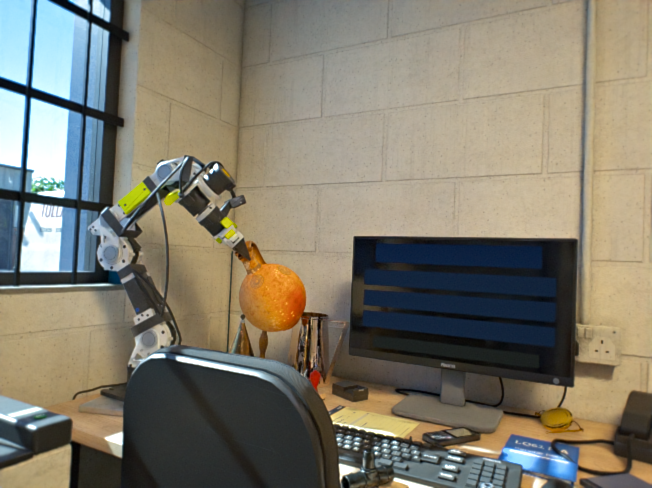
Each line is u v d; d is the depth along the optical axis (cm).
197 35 151.8
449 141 133.7
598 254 114.7
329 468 60.1
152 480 74.1
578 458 89.7
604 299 113.7
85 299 119.0
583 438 100.7
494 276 108.3
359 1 149.7
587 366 114.7
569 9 120.5
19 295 104.8
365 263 124.0
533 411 118.5
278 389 61.2
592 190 114.1
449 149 133.6
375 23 146.6
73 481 105.5
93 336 121.3
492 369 107.6
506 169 125.9
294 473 60.4
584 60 118.3
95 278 129.5
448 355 112.4
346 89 150.4
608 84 115.8
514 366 105.3
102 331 123.6
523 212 123.3
